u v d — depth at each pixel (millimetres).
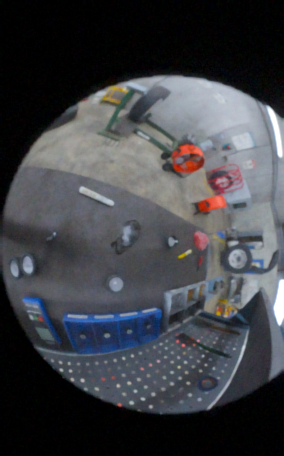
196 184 2461
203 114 885
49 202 111
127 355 194
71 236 173
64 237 158
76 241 183
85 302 180
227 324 420
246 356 97
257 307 285
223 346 247
